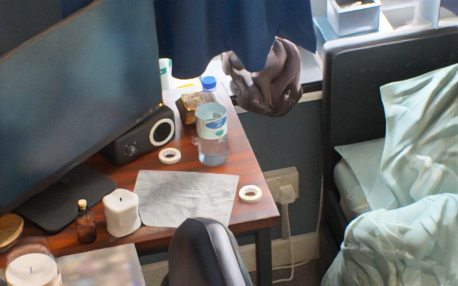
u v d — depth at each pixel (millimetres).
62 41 2458
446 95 2945
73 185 2736
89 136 2631
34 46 2403
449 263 2774
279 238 3528
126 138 2764
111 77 2615
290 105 3128
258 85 3101
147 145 2818
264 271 2770
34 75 2433
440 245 2771
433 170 2894
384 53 3072
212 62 3234
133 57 2647
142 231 2629
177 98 3002
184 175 2767
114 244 2600
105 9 2521
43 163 2549
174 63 2945
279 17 3038
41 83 2456
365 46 3049
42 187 2575
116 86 2639
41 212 2668
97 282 2479
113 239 2612
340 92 3112
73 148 2605
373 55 3067
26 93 2434
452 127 2917
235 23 2952
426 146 2926
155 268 3465
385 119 3200
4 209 2510
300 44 3043
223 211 2667
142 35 2643
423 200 2831
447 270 2772
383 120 3200
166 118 2815
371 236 2814
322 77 3118
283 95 3124
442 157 2917
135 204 2587
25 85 2423
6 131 2430
